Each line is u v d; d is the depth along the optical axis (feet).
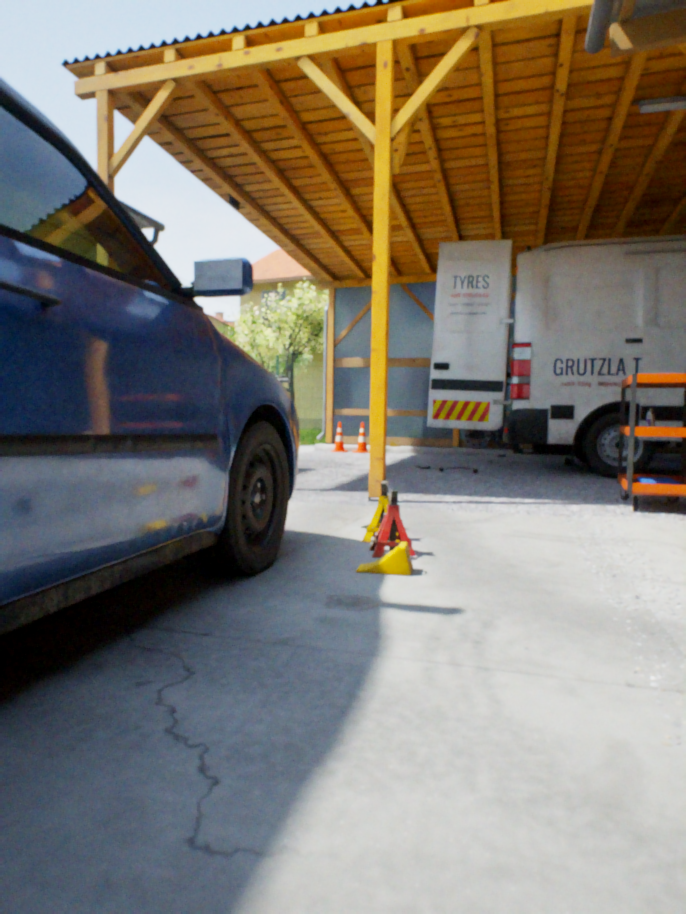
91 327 4.569
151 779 3.375
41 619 5.949
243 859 2.779
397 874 2.702
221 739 3.802
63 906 2.498
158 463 5.479
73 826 2.982
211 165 21.423
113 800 3.187
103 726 3.938
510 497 15.877
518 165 21.756
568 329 21.547
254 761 3.566
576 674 4.858
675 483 13.568
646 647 5.462
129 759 3.567
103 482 4.748
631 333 20.958
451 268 22.920
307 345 54.050
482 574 7.934
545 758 3.646
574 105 17.885
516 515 12.836
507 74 16.386
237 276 6.036
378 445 14.452
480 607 6.545
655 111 17.121
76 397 4.394
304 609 6.384
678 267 20.515
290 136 19.722
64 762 3.526
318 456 30.726
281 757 3.613
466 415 22.844
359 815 3.098
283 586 7.231
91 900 2.531
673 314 20.419
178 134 19.310
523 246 30.744
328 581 7.481
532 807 3.184
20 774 3.403
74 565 4.522
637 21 12.036
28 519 4.045
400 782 3.384
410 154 20.996
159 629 5.748
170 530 5.819
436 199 24.804
